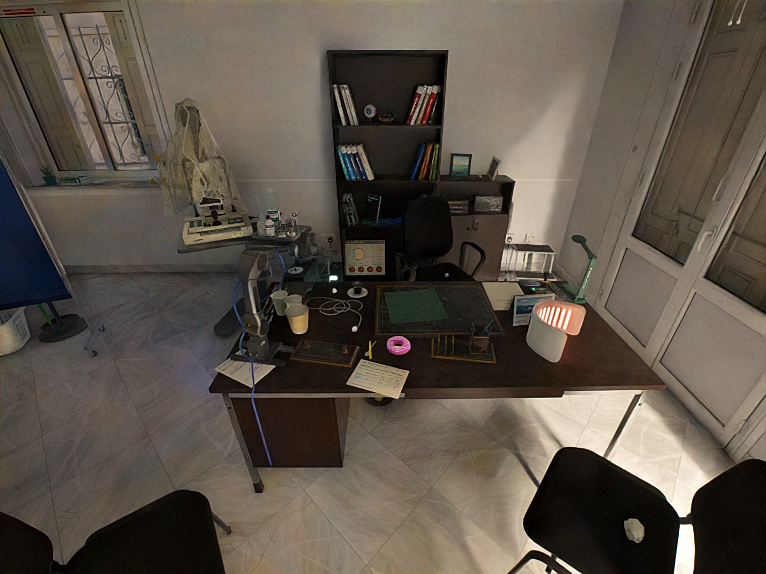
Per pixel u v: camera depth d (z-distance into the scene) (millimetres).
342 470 1757
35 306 3128
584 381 1296
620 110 2682
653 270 2363
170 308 3103
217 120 3008
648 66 2377
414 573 1367
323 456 1527
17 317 2701
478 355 1403
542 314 1526
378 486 1684
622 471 1293
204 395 2197
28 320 2928
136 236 3543
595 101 2949
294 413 1385
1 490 1634
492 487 1676
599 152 2964
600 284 2941
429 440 1912
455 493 1652
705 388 1961
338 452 1513
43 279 2320
